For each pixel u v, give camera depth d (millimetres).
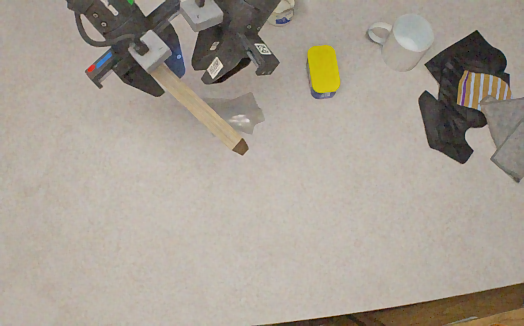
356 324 1245
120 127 865
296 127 859
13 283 802
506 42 893
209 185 838
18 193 840
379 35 898
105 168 848
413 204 824
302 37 899
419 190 829
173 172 844
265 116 865
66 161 852
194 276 803
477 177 832
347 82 877
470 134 851
